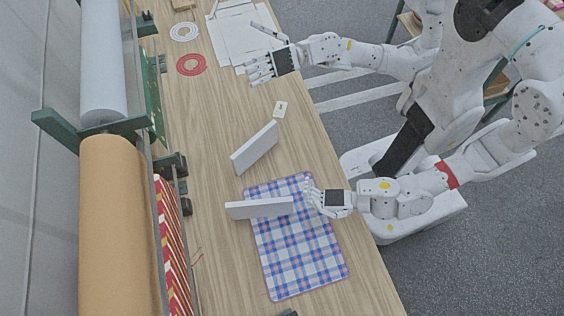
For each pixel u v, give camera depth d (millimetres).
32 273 711
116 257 545
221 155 1138
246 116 1218
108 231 561
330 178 1087
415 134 1095
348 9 2805
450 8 711
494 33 628
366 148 1692
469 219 1880
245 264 956
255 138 1021
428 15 855
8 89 805
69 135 680
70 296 816
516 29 590
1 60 812
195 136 1178
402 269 1751
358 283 925
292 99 1254
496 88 1895
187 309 771
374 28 2682
